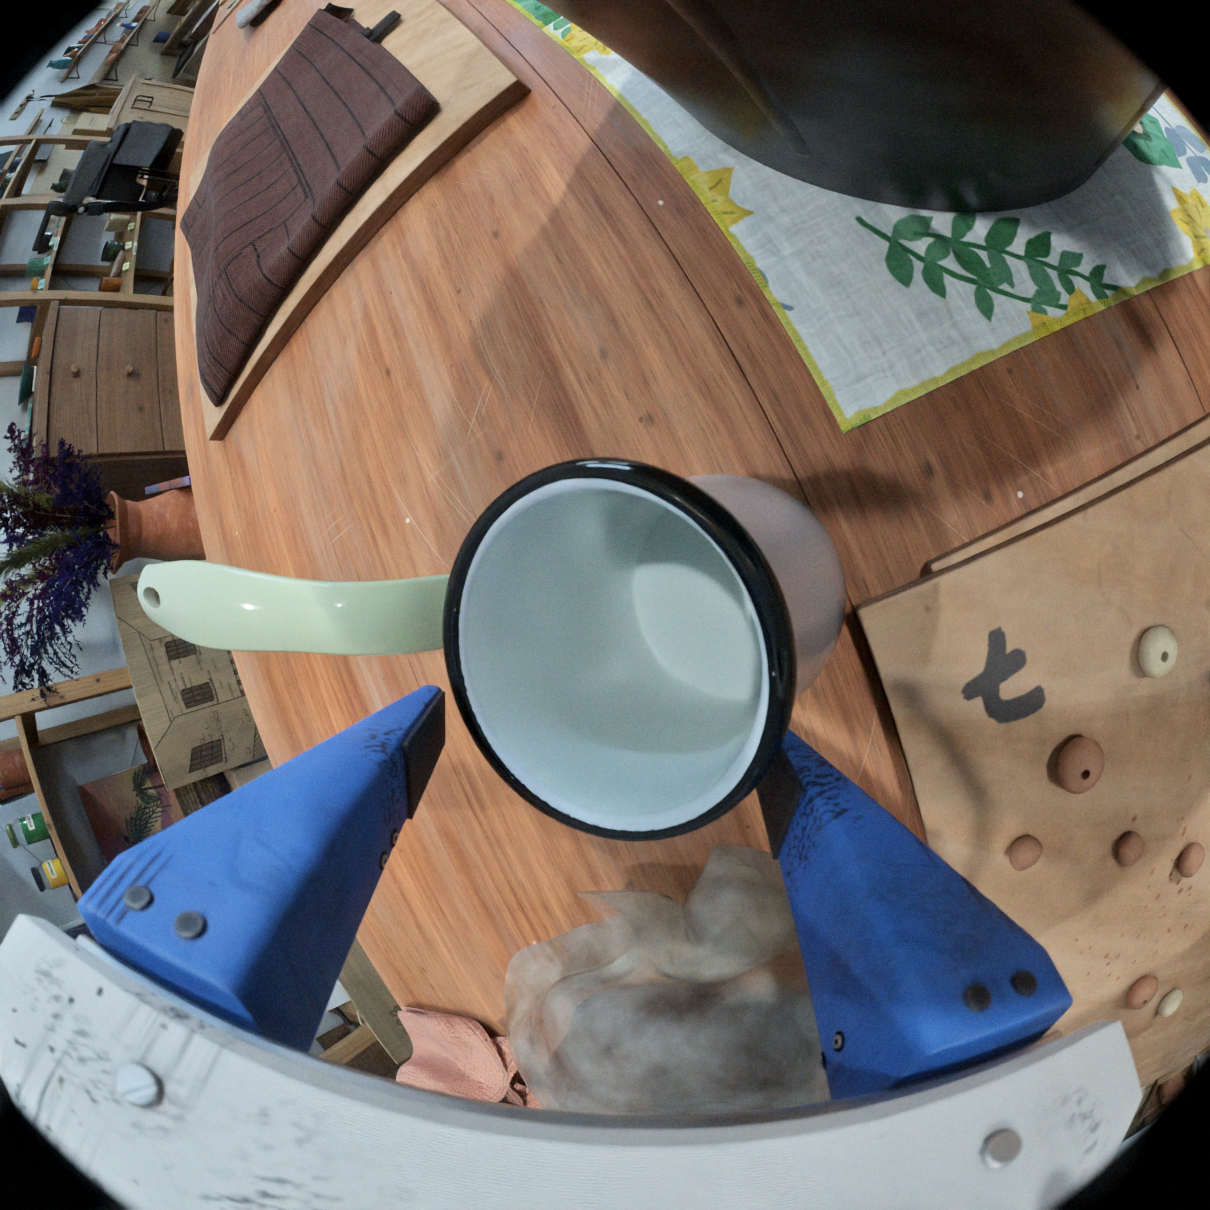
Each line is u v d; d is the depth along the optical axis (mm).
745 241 178
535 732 141
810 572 141
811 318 173
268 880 60
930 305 152
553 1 83
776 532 136
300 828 72
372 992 1063
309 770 88
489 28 211
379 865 93
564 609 172
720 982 227
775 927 211
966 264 141
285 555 339
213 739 1037
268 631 139
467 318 244
